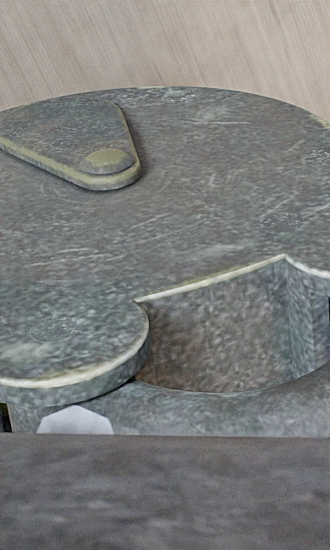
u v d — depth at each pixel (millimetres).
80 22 225
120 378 150
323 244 169
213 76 241
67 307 161
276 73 246
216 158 197
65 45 226
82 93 228
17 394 148
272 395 147
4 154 207
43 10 222
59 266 171
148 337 155
